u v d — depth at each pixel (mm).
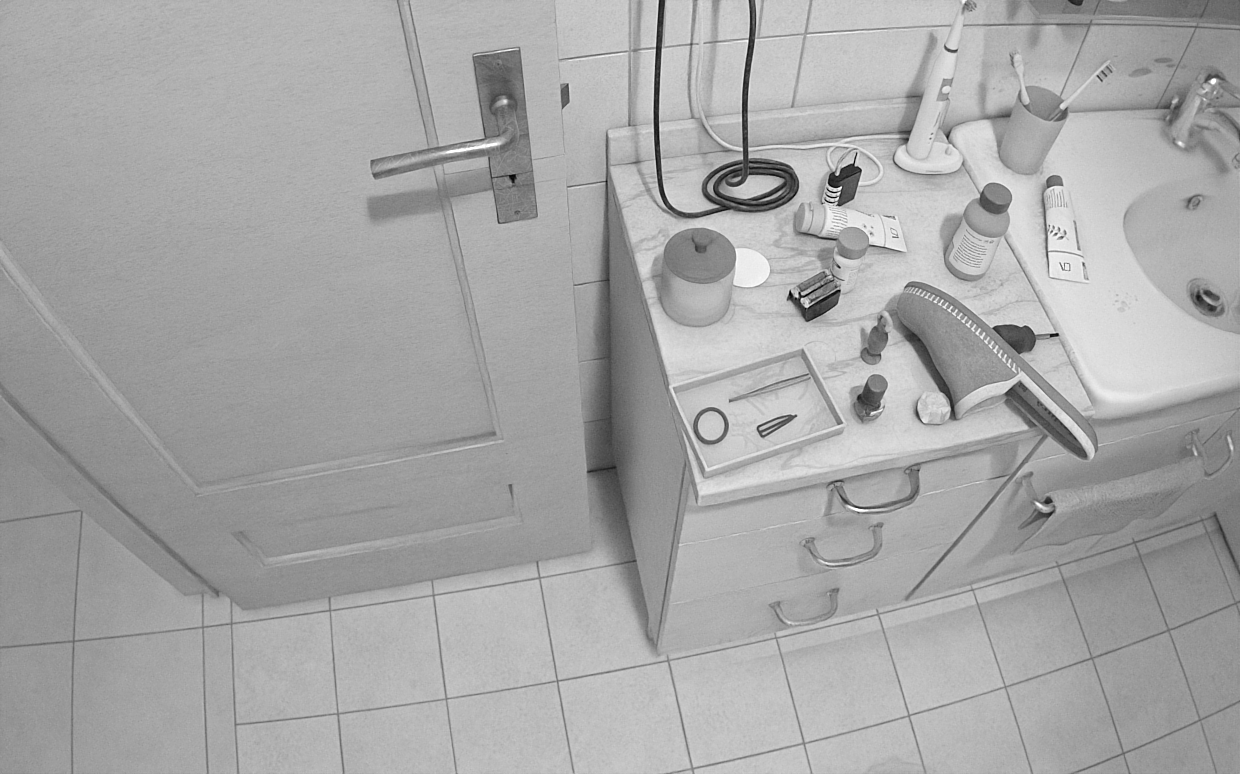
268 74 695
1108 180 1057
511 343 1071
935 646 1575
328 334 1006
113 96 670
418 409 1179
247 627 1626
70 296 854
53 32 600
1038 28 991
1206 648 1524
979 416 873
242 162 768
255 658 1593
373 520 1434
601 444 1706
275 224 843
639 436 1235
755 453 838
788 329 936
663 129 1035
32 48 605
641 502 1349
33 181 717
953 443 858
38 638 1602
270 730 1518
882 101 1060
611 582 1669
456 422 1226
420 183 841
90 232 789
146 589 1666
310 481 1257
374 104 749
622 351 1267
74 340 907
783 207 1030
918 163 1045
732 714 1526
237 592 1554
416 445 1257
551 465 1360
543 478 1391
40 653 1585
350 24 674
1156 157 1084
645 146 1052
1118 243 998
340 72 712
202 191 784
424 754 1498
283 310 954
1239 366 894
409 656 1597
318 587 1599
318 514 1349
